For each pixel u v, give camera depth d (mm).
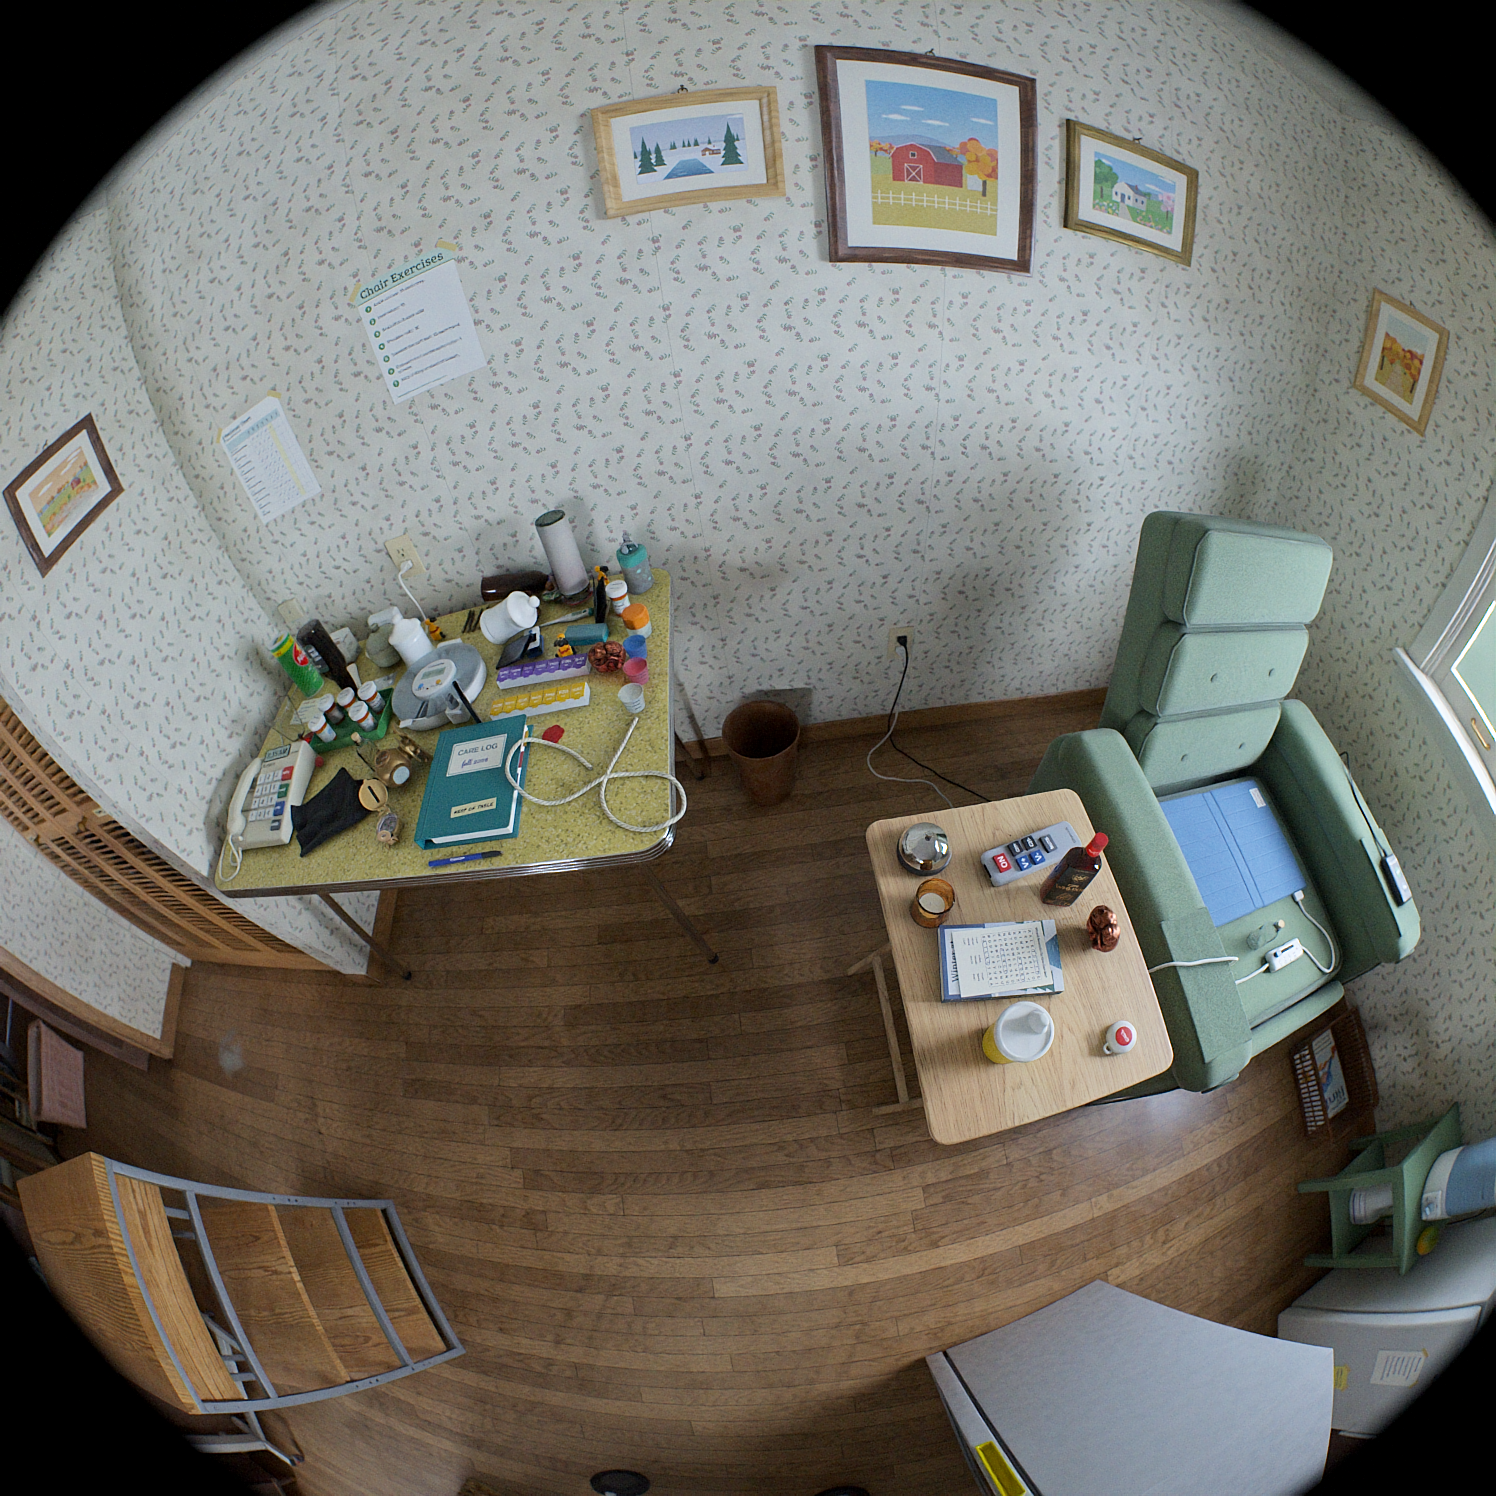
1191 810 1019
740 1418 667
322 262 469
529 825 823
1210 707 921
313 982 1374
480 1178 1060
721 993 1366
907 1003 710
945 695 1731
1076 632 1557
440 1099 1185
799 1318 854
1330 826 846
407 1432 446
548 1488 422
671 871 1582
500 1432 549
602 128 436
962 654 1590
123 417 396
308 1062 1206
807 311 800
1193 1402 215
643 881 1568
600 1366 753
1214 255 585
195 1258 590
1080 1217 923
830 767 1758
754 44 324
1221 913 876
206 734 843
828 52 339
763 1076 1233
